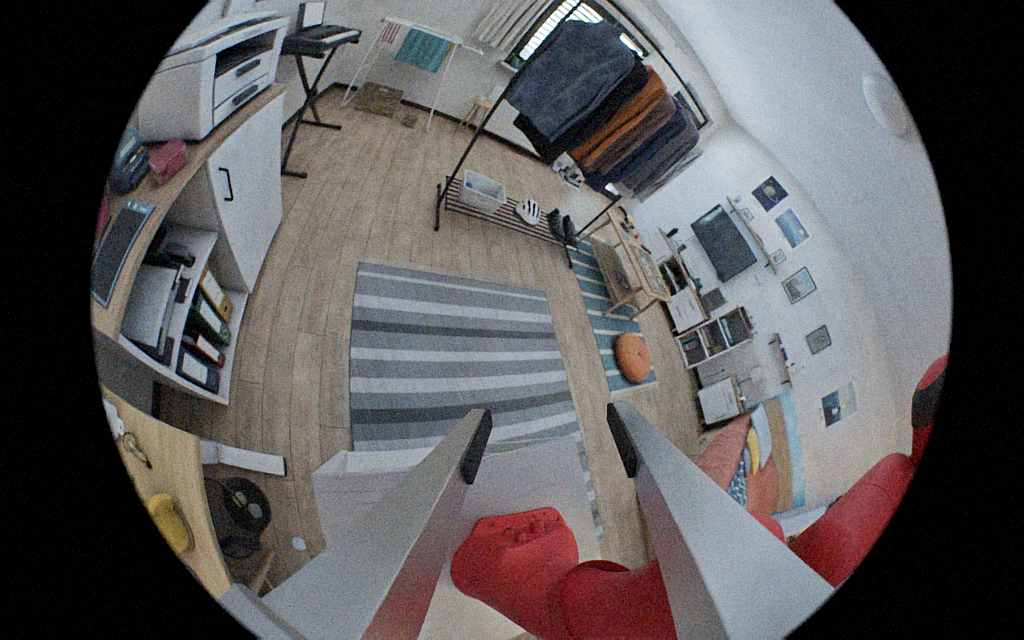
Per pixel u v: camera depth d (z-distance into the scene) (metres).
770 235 2.141
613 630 0.062
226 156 0.294
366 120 1.626
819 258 1.574
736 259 2.474
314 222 1.039
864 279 0.984
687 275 2.859
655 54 1.807
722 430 1.990
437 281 1.339
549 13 1.474
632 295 1.909
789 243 1.922
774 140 1.684
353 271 1.079
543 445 0.422
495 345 1.357
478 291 1.471
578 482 0.416
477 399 1.145
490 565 0.203
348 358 0.896
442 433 0.970
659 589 0.071
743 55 0.960
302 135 1.172
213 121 0.194
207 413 0.385
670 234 3.111
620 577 0.120
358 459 0.625
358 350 0.933
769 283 2.145
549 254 2.093
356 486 0.230
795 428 1.517
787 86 0.767
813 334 1.591
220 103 0.184
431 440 0.928
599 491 1.229
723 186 2.681
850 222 0.956
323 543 0.444
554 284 1.930
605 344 1.934
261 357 0.653
